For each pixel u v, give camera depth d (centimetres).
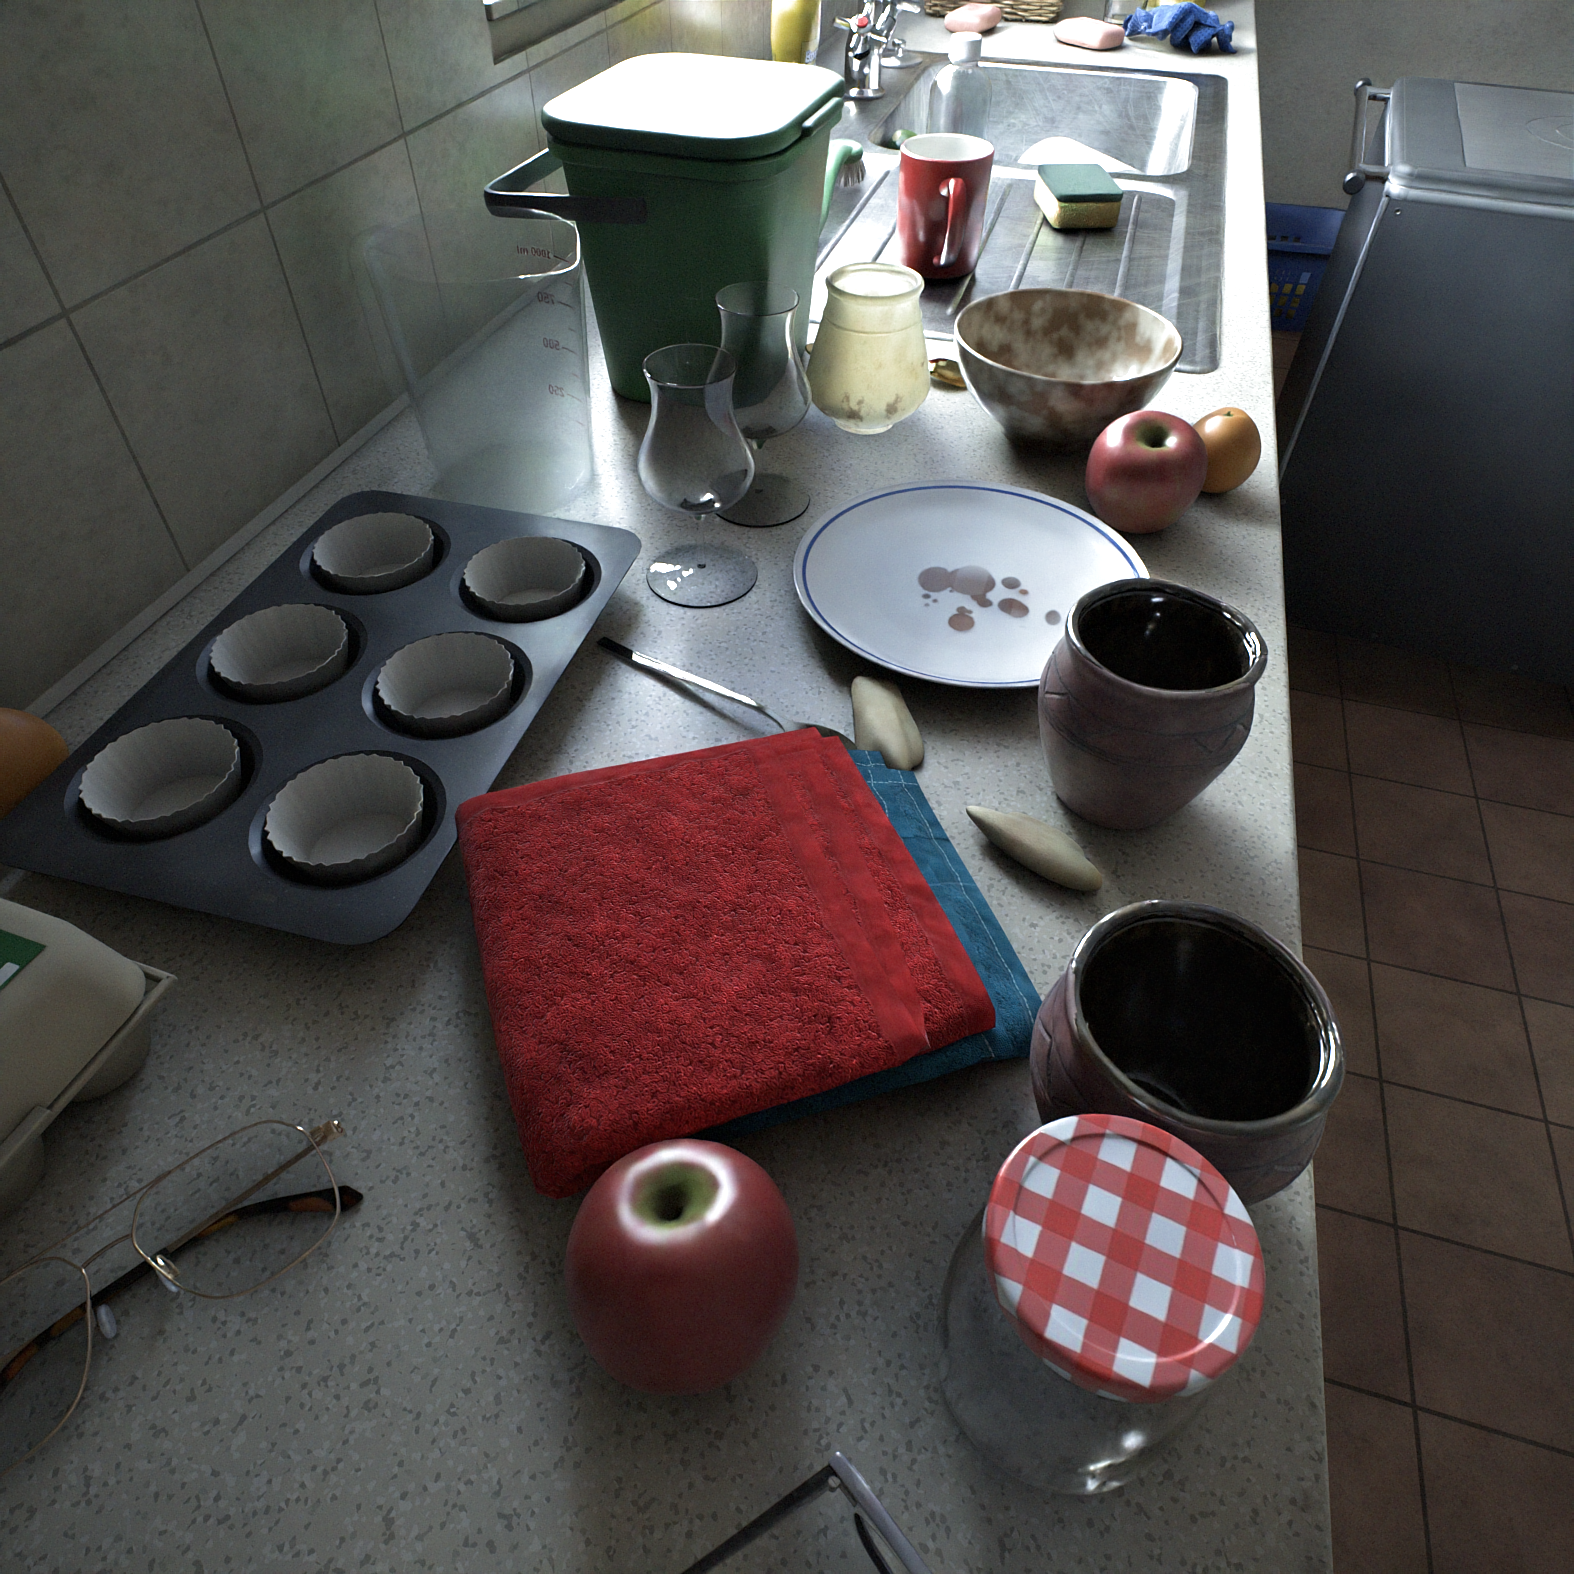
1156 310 90.0
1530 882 162.9
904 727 51.6
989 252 99.0
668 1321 28.0
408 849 44.7
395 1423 31.5
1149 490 60.9
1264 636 58.3
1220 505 67.7
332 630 54.3
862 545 62.4
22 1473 30.5
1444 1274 122.3
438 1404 31.9
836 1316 33.7
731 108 64.9
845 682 55.2
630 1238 29.0
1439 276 142.1
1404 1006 147.3
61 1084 35.0
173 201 54.1
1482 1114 136.1
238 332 60.1
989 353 75.0
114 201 51.0
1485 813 173.0
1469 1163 131.6
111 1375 32.3
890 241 100.7
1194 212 105.3
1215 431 65.3
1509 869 164.7
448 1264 34.7
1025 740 52.3
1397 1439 110.6
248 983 42.1
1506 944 154.8
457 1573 29.0
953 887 44.2
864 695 52.6
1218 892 45.8
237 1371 32.4
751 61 73.1
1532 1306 119.9
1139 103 144.9
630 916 38.8
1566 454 150.6
